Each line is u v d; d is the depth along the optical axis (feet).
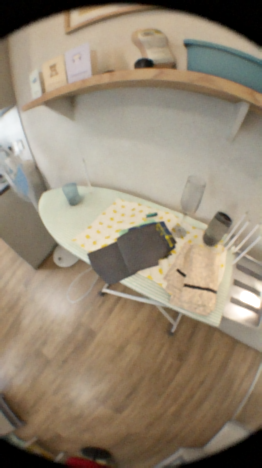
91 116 1.465
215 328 3.143
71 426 1.312
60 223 1.808
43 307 3.731
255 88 0.235
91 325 3.479
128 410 1.881
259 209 1.201
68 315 3.631
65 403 1.909
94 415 1.729
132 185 2.116
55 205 2.037
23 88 1.217
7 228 2.996
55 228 1.761
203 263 1.285
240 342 2.678
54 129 1.889
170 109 1.018
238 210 1.413
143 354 2.962
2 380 1.885
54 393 2.083
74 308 3.763
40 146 2.403
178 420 1.441
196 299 1.097
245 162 0.983
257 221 1.313
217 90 0.407
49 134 2.029
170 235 1.612
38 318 3.508
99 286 4.167
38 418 1.252
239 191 1.248
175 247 1.523
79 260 4.701
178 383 2.318
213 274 1.186
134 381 2.488
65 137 1.950
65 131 1.844
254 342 2.189
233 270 1.400
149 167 1.727
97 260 1.465
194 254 1.327
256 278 1.286
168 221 1.753
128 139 1.545
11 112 1.782
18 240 3.460
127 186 2.184
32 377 2.295
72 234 1.690
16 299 3.809
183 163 1.437
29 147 2.566
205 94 0.710
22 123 2.021
